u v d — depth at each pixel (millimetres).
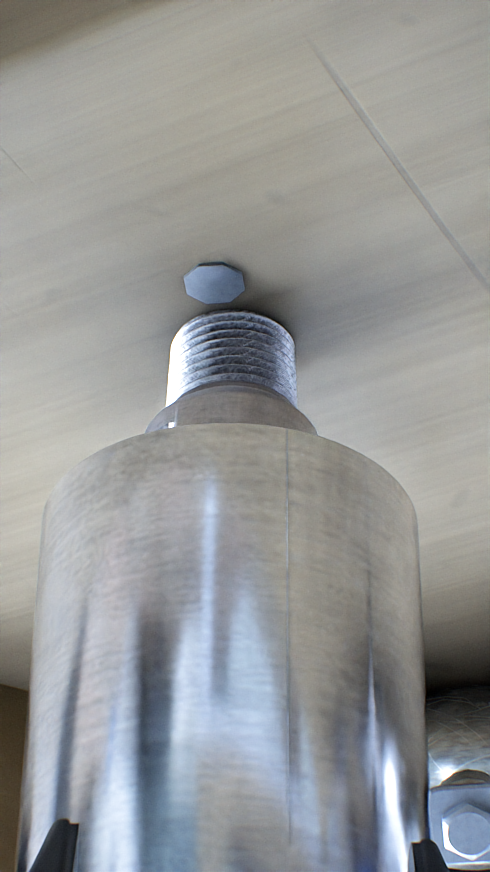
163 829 269
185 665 283
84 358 355
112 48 297
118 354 354
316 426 370
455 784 411
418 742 295
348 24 293
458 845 407
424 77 301
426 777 296
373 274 337
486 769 421
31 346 352
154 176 319
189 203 323
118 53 298
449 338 350
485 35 295
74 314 346
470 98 305
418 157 315
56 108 307
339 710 283
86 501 308
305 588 292
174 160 316
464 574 409
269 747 276
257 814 270
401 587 306
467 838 406
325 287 339
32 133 311
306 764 276
